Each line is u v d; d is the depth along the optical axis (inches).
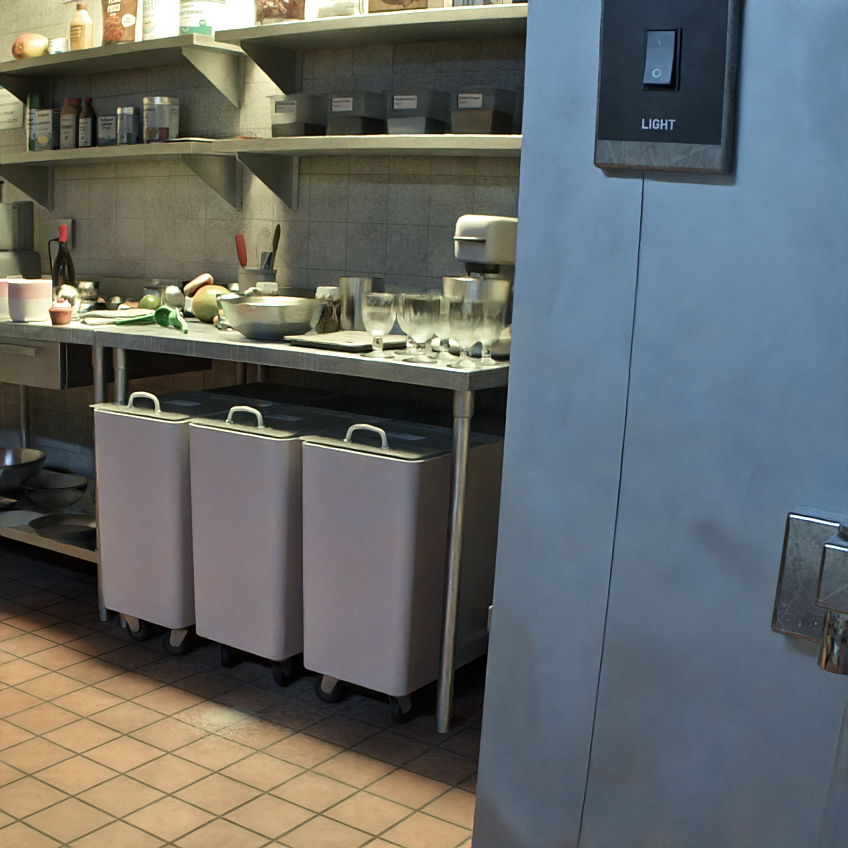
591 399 35.06
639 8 30.18
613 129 31.71
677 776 36.45
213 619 125.71
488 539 119.67
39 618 144.70
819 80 28.36
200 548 124.10
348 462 109.50
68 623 143.31
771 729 34.09
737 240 31.04
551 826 39.83
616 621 36.50
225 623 124.70
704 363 32.62
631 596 35.96
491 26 114.53
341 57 135.23
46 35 164.68
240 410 117.97
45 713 117.77
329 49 135.94
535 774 39.72
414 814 100.68
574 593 37.11
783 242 30.26
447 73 127.37
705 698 35.22
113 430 126.96
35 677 126.63
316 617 117.05
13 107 172.62
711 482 33.42
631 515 35.29
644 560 35.39
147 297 143.71
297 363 114.04
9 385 188.89
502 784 40.67
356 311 133.83
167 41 135.89
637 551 35.46
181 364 152.10
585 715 37.95
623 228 32.97
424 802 102.80
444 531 112.19
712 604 34.35
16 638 137.78
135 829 96.48
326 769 108.34
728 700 34.76
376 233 138.97
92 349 133.61
